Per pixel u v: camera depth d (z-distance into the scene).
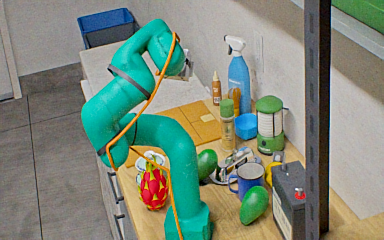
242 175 1.792
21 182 3.871
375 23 1.003
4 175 3.972
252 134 2.054
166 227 1.578
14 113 4.773
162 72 1.408
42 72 5.016
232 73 2.182
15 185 3.849
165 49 1.404
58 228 3.402
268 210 1.721
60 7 4.880
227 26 2.486
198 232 1.550
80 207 3.553
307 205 0.801
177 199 1.572
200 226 1.564
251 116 2.130
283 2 1.887
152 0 3.938
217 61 2.722
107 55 3.067
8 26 4.802
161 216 1.757
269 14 2.017
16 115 4.737
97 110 1.380
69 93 4.977
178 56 1.409
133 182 1.930
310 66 0.714
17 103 4.930
